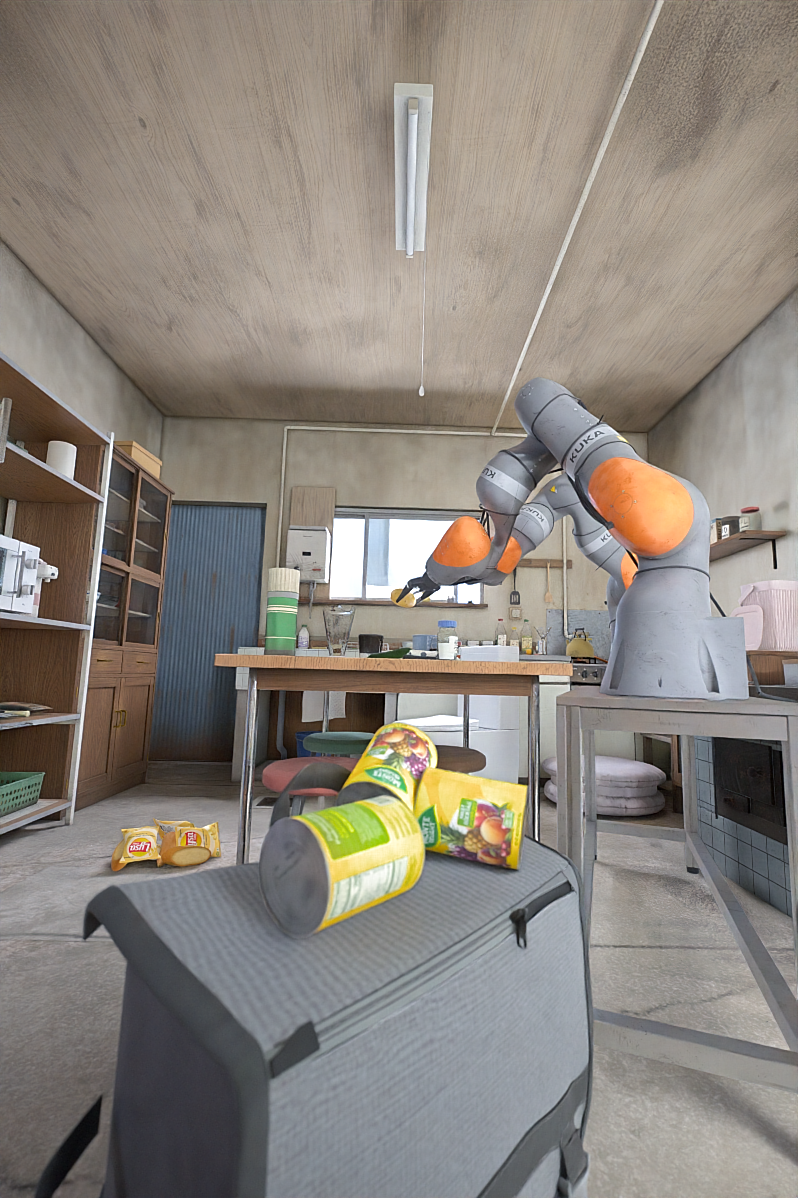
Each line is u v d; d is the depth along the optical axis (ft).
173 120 6.202
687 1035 2.710
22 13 5.217
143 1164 1.068
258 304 9.299
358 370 11.258
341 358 10.842
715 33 5.228
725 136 6.215
